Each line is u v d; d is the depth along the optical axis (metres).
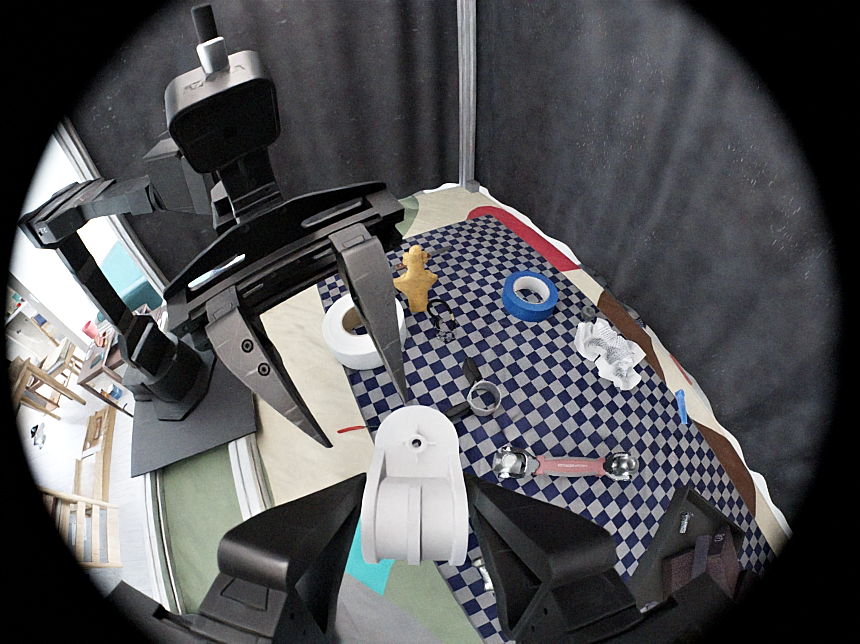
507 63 0.509
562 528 0.056
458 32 0.508
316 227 0.152
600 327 0.476
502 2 0.373
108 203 0.135
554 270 0.653
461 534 0.089
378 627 0.239
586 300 0.588
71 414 1.202
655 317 0.504
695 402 0.402
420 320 0.575
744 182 0.209
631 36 0.228
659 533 0.263
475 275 0.649
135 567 0.643
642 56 0.239
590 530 0.051
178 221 0.585
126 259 1.409
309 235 0.138
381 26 0.448
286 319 0.599
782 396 0.216
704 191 0.290
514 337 0.537
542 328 0.546
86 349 1.033
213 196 0.131
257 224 0.123
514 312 0.559
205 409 0.411
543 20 0.346
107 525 0.666
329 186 0.765
